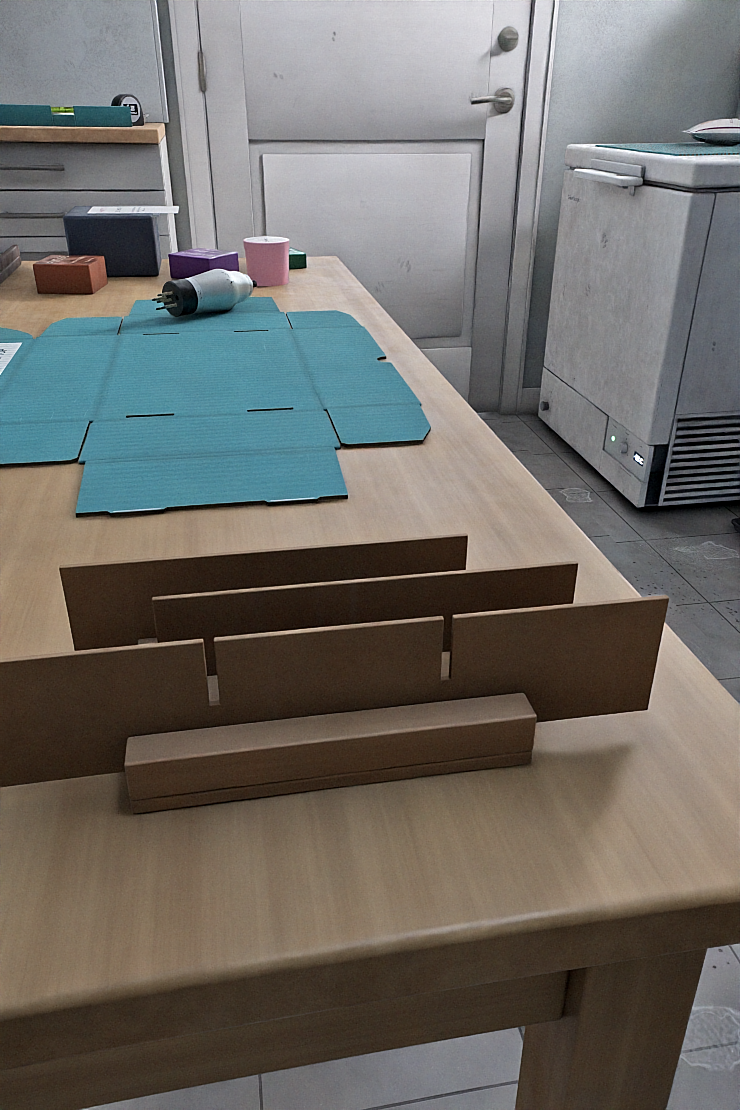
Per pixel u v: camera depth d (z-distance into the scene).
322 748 0.288
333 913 0.252
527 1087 0.385
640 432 2.198
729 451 2.221
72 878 0.264
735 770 0.308
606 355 2.355
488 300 2.810
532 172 2.639
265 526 0.480
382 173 2.576
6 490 0.521
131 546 0.457
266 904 0.255
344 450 0.585
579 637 0.305
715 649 1.724
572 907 0.255
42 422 0.622
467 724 0.295
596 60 2.541
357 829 0.281
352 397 0.680
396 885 0.261
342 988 0.248
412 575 0.317
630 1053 0.326
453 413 0.656
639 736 0.323
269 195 2.547
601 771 0.306
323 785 0.296
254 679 0.288
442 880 0.263
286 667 0.288
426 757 0.298
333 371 0.744
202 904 0.255
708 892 0.261
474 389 2.946
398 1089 0.960
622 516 2.272
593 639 0.306
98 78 2.272
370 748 0.292
